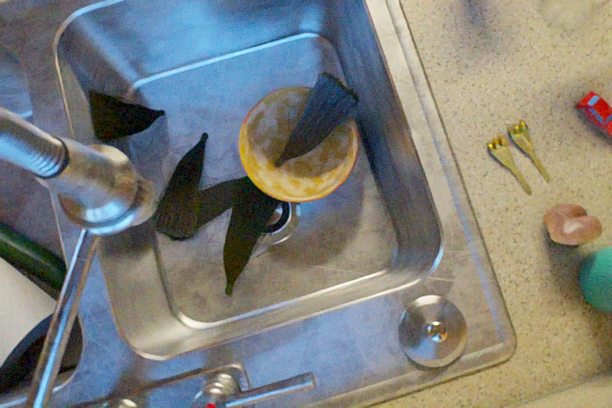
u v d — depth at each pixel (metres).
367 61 0.695
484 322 0.584
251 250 0.783
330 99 0.743
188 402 0.561
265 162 0.791
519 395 0.575
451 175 0.608
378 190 0.801
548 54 0.634
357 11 0.677
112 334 0.582
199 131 0.815
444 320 0.577
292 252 0.788
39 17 0.638
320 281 0.781
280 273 0.783
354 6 0.683
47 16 0.638
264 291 0.779
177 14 0.703
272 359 0.578
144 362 0.578
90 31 0.678
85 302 0.587
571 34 0.638
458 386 0.576
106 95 0.712
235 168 0.806
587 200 0.607
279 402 0.571
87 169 0.303
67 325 0.353
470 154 0.615
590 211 0.605
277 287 0.780
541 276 0.594
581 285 0.585
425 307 0.580
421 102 0.622
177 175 0.795
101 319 0.584
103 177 0.324
